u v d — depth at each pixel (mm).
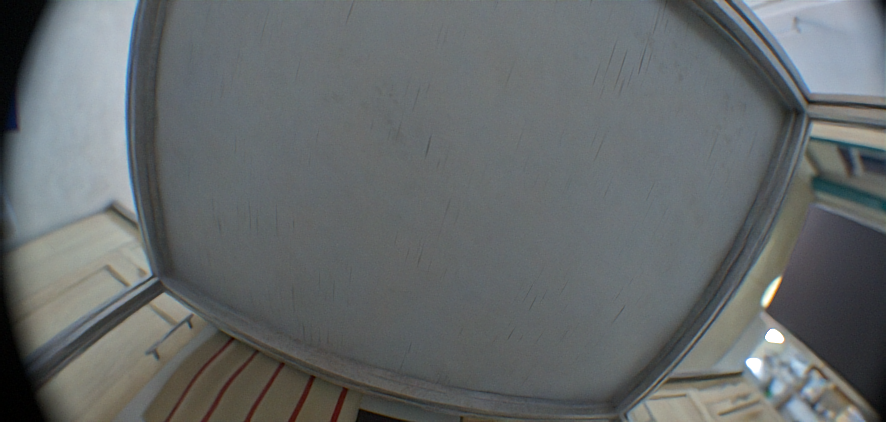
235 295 395
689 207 317
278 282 375
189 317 424
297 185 315
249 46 244
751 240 302
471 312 382
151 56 215
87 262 321
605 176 305
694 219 323
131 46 179
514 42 253
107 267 374
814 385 2210
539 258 347
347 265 357
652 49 244
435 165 305
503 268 353
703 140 280
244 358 401
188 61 241
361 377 407
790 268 554
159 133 279
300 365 396
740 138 273
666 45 239
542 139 292
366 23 245
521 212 324
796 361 3021
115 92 440
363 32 249
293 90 270
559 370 438
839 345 278
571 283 362
